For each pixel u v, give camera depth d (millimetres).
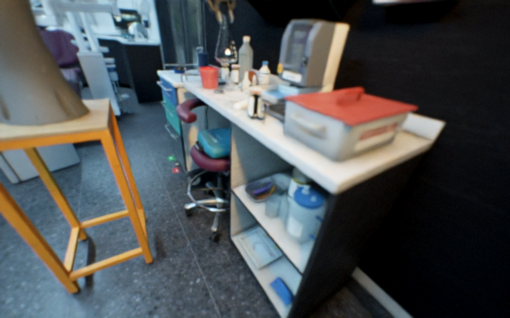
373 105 564
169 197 1666
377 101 605
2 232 1321
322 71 696
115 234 1342
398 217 812
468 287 685
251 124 694
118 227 1390
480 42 538
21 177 1713
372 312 1025
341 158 500
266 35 1198
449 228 685
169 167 2027
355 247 815
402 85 696
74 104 767
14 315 959
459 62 576
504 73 518
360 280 1051
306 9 935
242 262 1224
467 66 566
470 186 618
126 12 4214
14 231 1331
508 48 504
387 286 930
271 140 604
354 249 822
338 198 478
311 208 685
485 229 615
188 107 1103
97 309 989
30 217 1428
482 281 651
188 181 1741
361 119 457
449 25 576
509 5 484
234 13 1415
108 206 1546
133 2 4466
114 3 2223
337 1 761
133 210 954
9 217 737
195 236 1362
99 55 2494
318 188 1064
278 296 953
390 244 868
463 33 559
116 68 4289
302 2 944
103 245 1271
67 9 1795
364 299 1046
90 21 4259
